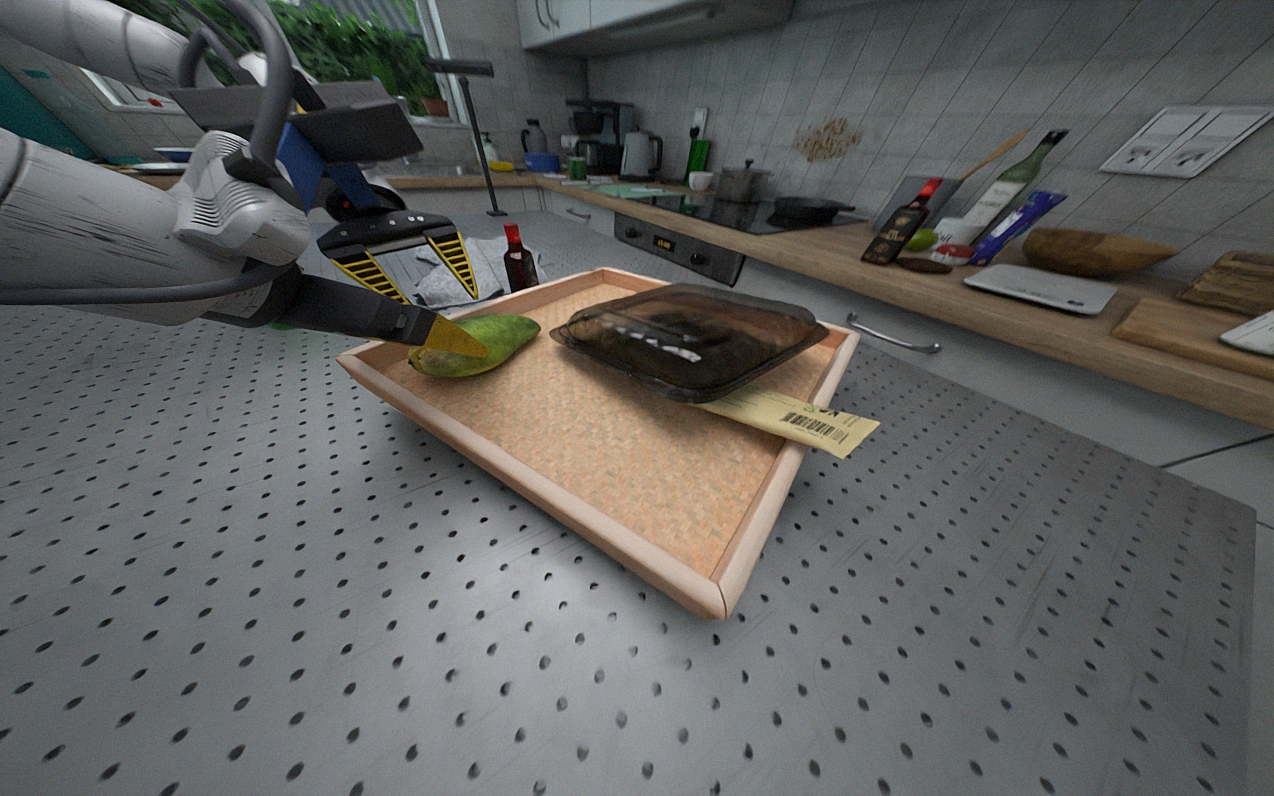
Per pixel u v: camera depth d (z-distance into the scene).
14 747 0.169
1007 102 0.738
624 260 0.847
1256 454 0.386
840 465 0.344
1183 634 0.236
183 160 1.191
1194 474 0.428
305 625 0.215
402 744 0.177
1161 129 0.608
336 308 0.177
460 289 0.627
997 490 0.328
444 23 1.391
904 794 0.171
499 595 0.234
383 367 0.336
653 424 0.289
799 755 0.180
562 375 0.339
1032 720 0.196
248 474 0.302
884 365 0.504
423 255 0.769
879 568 0.262
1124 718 0.199
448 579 0.241
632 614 0.229
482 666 0.203
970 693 0.204
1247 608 0.252
